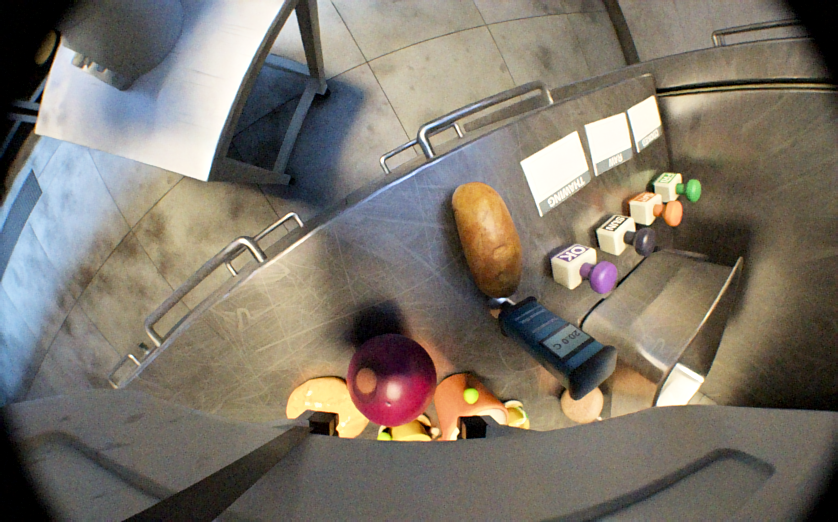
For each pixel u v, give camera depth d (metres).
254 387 0.222
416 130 0.965
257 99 0.734
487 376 0.314
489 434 0.090
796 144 0.119
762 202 0.199
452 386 0.271
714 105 0.200
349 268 0.217
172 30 0.174
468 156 0.217
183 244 0.799
